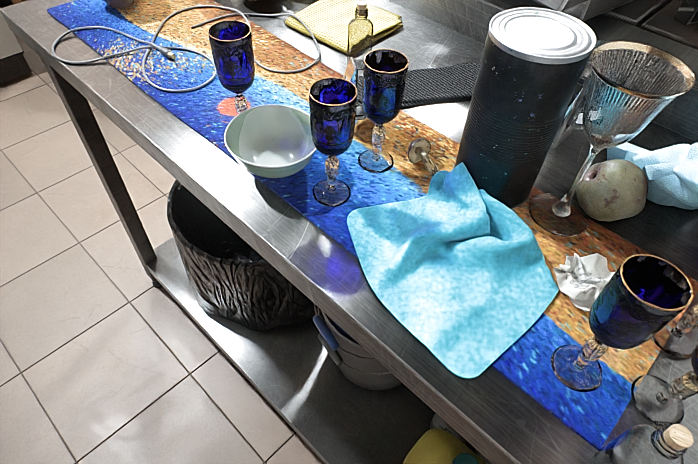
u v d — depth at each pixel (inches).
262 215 22.75
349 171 24.70
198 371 53.90
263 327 49.76
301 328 51.82
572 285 20.14
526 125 19.46
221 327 51.58
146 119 27.09
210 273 44.78
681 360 18.66
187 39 32.52
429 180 24.46
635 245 22.32
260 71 30.33
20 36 34.56
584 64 18.11
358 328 19.54
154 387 52.58
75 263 62.75
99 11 34.59
